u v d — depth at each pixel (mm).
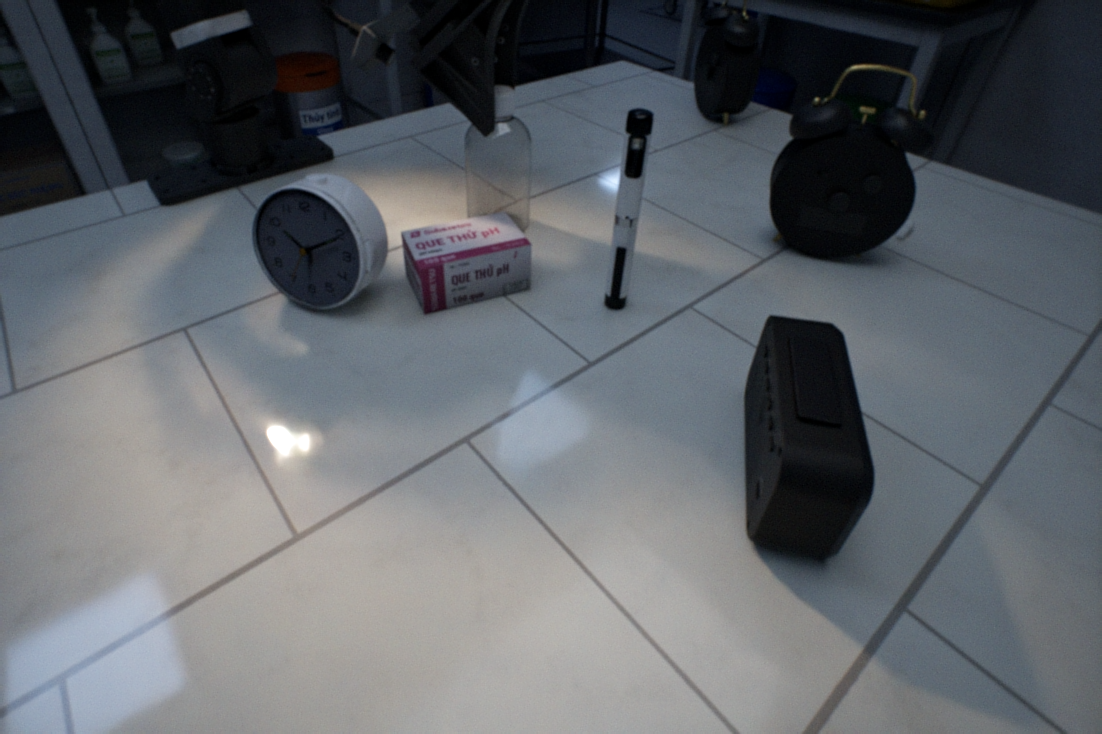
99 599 300
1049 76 1694
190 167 679
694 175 698
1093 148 1673
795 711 264
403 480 360
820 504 284
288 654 281
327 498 349
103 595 302
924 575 314
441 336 465
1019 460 375
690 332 472
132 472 361
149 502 345
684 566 318
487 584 309
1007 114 1801
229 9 585
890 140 494
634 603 302
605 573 314
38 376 425
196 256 551
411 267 490
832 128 484
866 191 502
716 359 447
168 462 368
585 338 465
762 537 311
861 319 487
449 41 455
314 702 265
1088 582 312
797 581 311
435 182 675
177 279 522
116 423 392
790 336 348
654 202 643
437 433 389
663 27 4350
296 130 2148
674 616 297
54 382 421
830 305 502
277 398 412
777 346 347
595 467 369
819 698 268
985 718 262
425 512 343
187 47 582
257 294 506
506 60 526
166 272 530
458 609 299
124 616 294
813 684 272
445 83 495
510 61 526
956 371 439
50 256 549
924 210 637
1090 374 438
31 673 273
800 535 301
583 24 3021
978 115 1860
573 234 588
